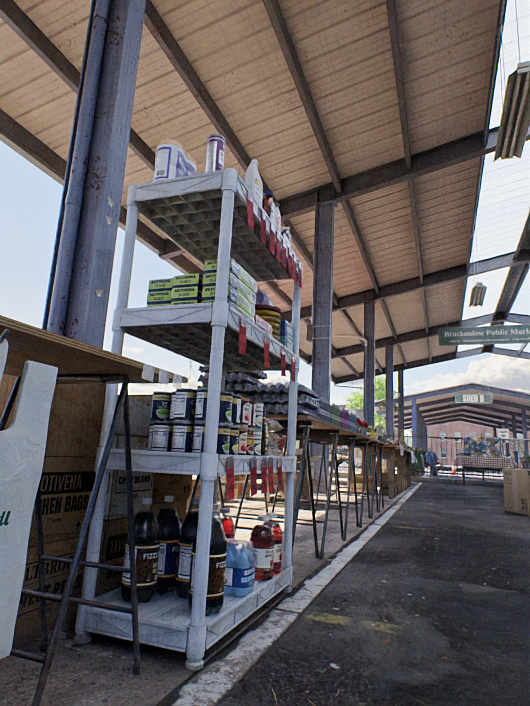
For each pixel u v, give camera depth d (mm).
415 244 9998
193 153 6663
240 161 6683
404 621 1666
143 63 5199
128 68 2599
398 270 11636
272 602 1807
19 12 4446
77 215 2437
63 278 2346
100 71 2645
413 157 7440
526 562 2802
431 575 2362
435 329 16850
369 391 12047
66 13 4570
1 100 5387
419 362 21816
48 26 4659
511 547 3290
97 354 933
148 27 4624
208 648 1262
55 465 1459
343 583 2127
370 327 12391
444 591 2081
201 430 1384
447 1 5037
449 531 3902
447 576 2358
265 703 1074
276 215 2008
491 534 3854
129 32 2617
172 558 1568
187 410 1422
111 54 2675
